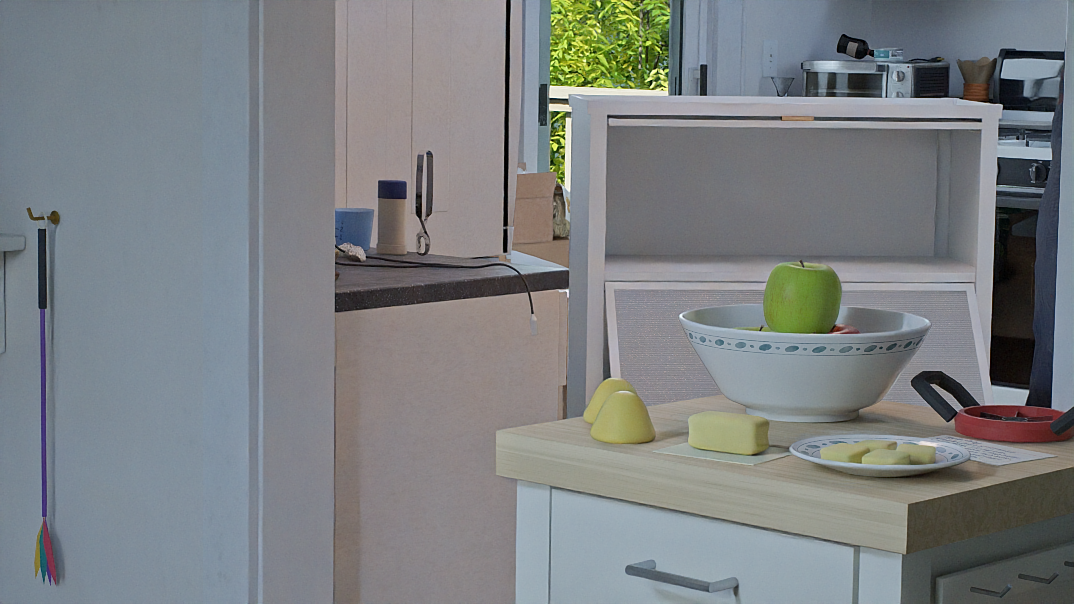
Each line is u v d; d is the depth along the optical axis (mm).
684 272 4825
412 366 3422
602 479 2162
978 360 4782
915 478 2043
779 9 7687
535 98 6986
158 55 3263
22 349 3524
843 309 2452
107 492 3411
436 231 4087
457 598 3527
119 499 3393
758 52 7632
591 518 2191
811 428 2280
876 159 5171
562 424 2282
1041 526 2132
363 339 3352
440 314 3452
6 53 3497
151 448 3336
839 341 2238
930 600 2021
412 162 4033
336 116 3908
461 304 3480
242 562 3190
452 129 4093
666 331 4767
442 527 3492
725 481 2066
